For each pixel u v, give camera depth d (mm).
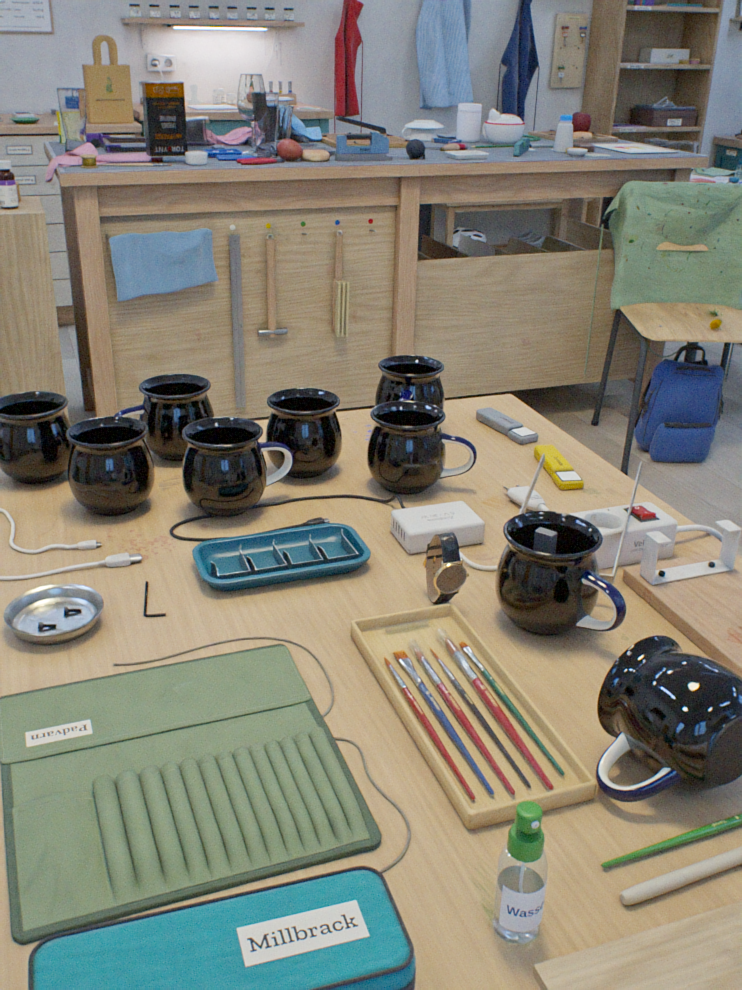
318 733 766
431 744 772
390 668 855
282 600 969
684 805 722
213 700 820
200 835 676
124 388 2905
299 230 2886
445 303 3140
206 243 2758
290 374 3062
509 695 831
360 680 853
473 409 1467
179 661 873
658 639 761
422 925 621
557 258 3208
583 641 914
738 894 648
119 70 4148
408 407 1214
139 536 1085
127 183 2606
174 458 1259
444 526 1061
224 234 2818
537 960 599
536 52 5283
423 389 1322
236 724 795
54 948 539
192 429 1120
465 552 1065
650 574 976
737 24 5695
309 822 687
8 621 895
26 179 4129
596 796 729
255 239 2854
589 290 3297
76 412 3488
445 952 603
